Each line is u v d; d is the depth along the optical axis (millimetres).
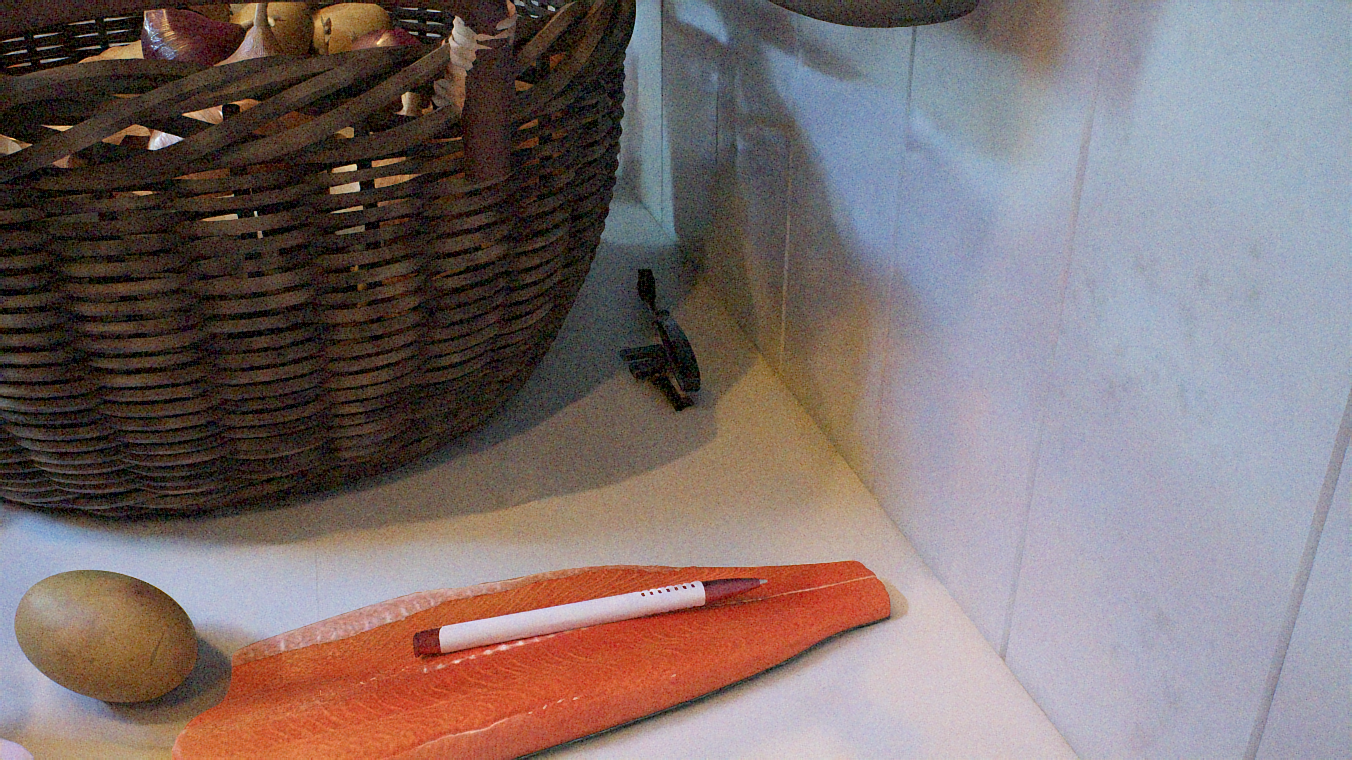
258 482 582
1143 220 382
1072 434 434
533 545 573
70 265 458
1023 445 467
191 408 509
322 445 565
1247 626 359
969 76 471
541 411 685
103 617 452
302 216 477
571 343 761
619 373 726
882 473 597
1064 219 422
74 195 467
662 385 698
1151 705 409
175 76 440
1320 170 311
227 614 527
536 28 516
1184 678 390
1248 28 329
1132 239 388
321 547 570
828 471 632
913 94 517
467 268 542
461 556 565
